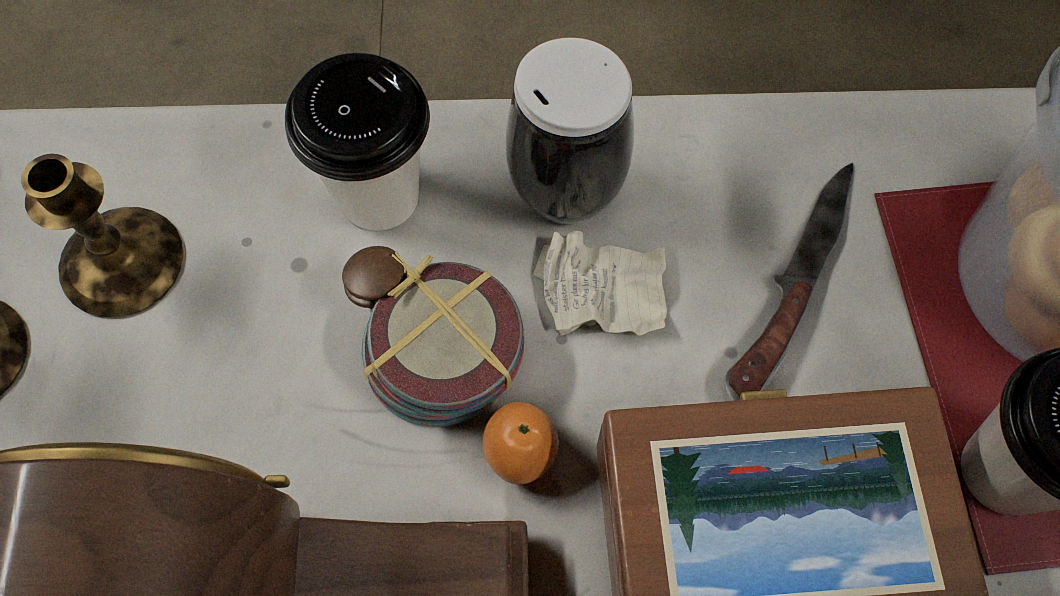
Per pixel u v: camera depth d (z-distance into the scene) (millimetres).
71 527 413
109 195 730
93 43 1709
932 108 759
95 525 416
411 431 654
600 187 646
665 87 1666
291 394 665
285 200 727
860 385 666
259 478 497
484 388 619
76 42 1710
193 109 761
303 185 732
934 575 534
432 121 755
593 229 716
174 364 674
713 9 1734
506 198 727
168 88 1669
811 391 664
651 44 1703
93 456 442
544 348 678
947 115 756
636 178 734
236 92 1665
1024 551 617
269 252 709
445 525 572
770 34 1711
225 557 443
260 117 758
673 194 728
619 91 604
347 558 549
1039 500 564
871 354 675
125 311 686
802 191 728
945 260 702
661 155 742
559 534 625
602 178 638
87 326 686
